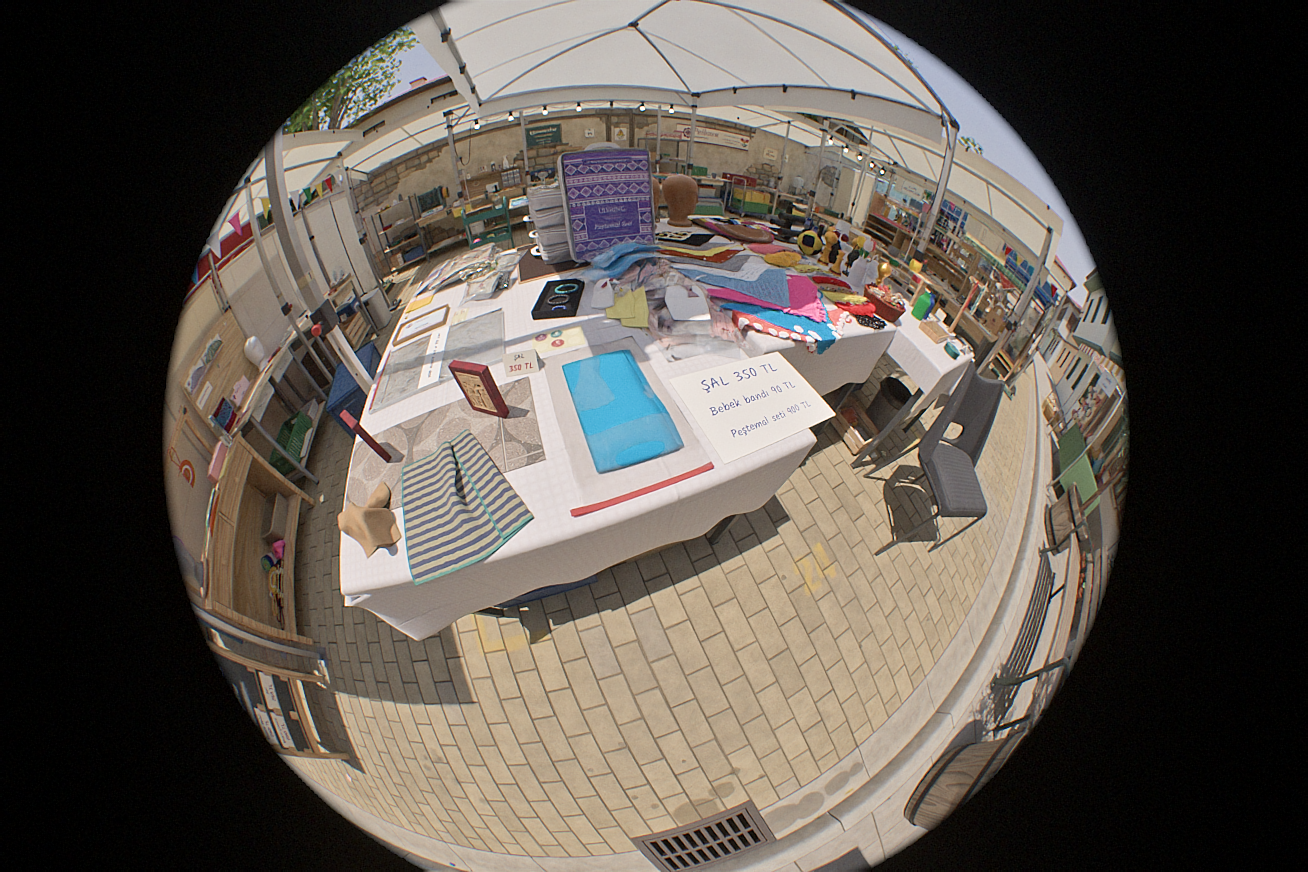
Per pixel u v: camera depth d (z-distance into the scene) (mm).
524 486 442
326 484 1157
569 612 961
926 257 1825
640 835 370
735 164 4126
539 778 533
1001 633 516
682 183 1062
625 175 722
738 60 777
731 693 784
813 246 1097
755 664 845
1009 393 2009
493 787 457
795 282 908
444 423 507
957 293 1542
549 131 2752
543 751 617
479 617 911
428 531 382
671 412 533
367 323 2016
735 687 797
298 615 633
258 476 641
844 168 3377
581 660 858
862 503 1217
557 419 518
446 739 558
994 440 1501
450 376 574
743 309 745
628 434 477
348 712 438
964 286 1433
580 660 858
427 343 657
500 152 2762
